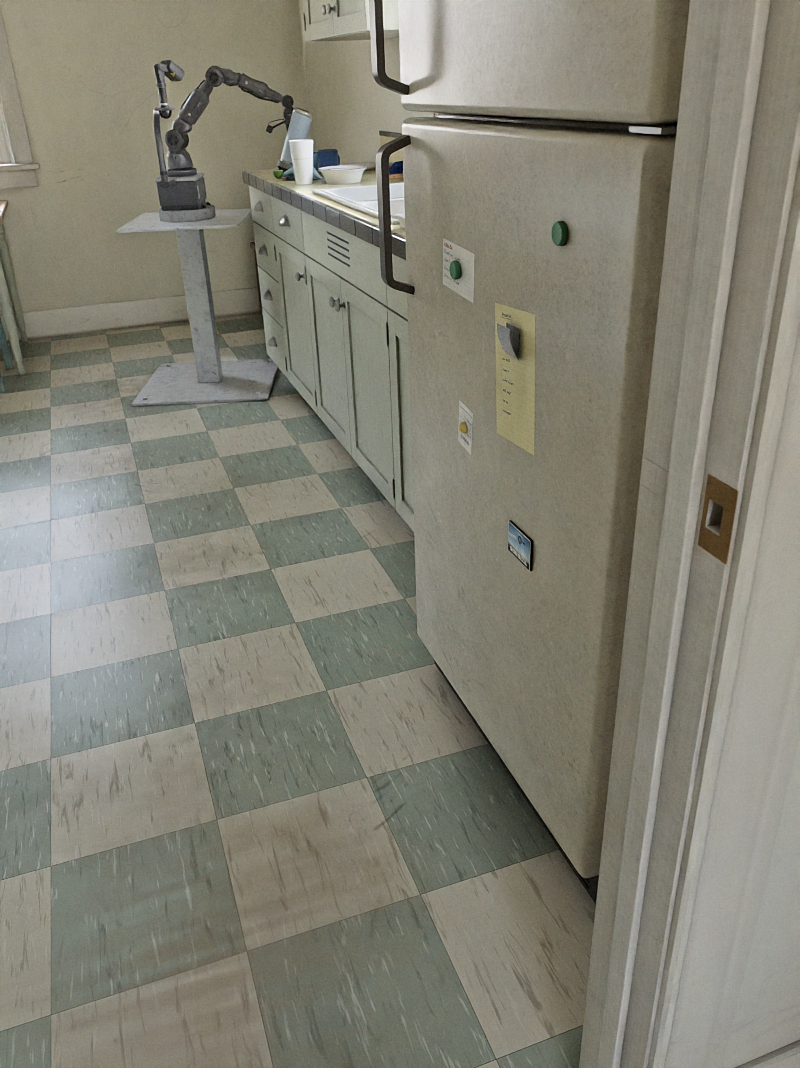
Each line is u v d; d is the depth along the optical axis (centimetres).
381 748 183.4
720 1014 96.9
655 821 86.7
